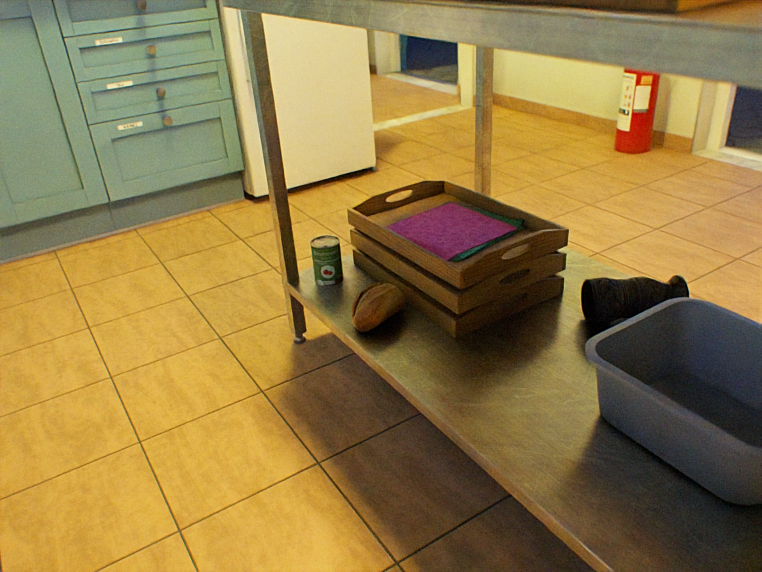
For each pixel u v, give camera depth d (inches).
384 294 55.60
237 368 65.90
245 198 108.98
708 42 19.87
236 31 92.64
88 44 85.08
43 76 83.97
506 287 55.12
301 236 93.79
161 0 88.06
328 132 106.96
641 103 112.25
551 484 39.63
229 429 57.74
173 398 62.20
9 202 87.17
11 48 80.93
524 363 50.61
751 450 33.68
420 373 50.30
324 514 48.63
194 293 80.60
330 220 98.37
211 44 93.84
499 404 46.49
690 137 114.24
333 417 58.29
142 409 61.02
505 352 52.05
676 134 116.25
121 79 88.85
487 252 52.30
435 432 55.74
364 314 54.86
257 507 49.63
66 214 94.11
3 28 79.70
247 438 56.55
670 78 113.99
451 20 29.68
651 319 45.79
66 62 84.50
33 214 89.37
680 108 114.15
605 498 38.42
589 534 36.26
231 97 98.10
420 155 123.63
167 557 46.09
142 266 88.27
